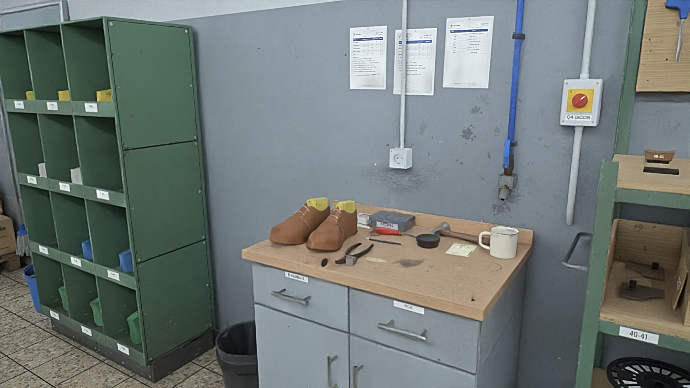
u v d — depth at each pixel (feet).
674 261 4.398
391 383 4.459
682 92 4.294
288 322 5.052
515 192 5.290
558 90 4.845
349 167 6.437
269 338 5.269
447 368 4.092
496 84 5.167
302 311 4.905
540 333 5.460
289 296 4.784
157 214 7.227
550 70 4.848
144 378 7.741
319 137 6.609
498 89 5.166
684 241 4.167
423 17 5.458
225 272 8.309
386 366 4.450
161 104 7.057
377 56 5.865
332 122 6.440
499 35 5.048
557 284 5.244
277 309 5.108
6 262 12.219
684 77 4.103
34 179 8.140
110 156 7.621
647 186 3.313
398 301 4.224
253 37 6.892
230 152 7.635
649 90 4.258
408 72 5.685
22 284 11.422
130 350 7.549
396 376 4.410
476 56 5.214
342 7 6.002
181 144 7.445
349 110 6.254
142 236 7.052
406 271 4.474
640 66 4.259
